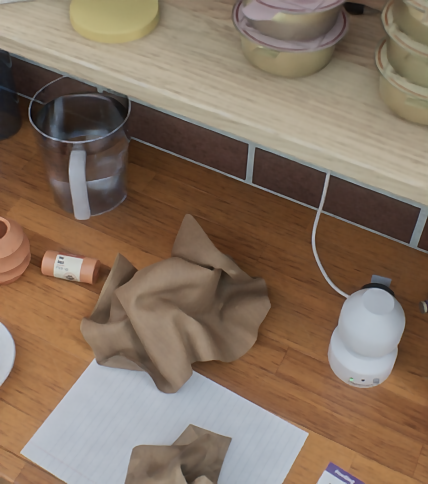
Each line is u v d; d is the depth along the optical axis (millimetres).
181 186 1046
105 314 886
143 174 1059
